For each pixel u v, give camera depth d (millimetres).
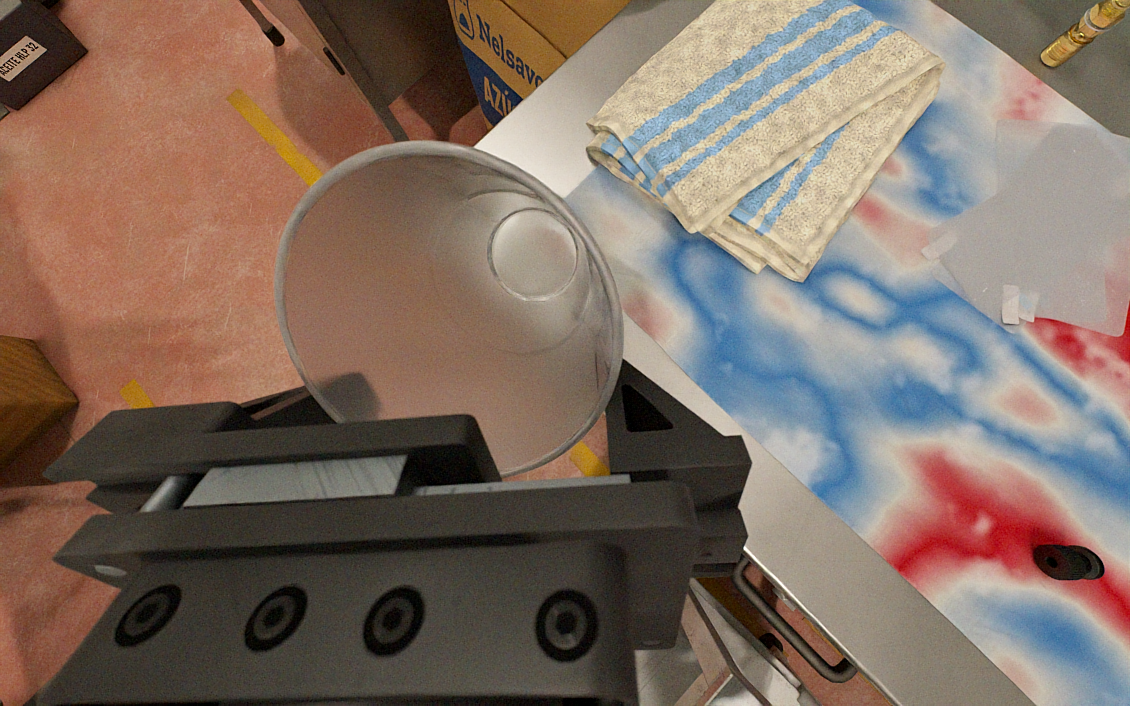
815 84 283
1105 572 259
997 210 295
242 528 65
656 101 288
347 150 1296
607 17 445
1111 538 262
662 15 335
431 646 52
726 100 285
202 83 1363
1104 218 290
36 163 1356
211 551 64
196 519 67
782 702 816
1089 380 276
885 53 280
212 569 64
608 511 59
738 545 100
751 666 828
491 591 57
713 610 847
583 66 333
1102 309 282
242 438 79
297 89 1338
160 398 1215
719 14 298
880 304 291
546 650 50
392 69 814
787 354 290
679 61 295
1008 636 257
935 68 277
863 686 1005
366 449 74
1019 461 271
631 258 307
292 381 1199
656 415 107
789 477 279
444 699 54
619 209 313
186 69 1374
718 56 290
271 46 1368
